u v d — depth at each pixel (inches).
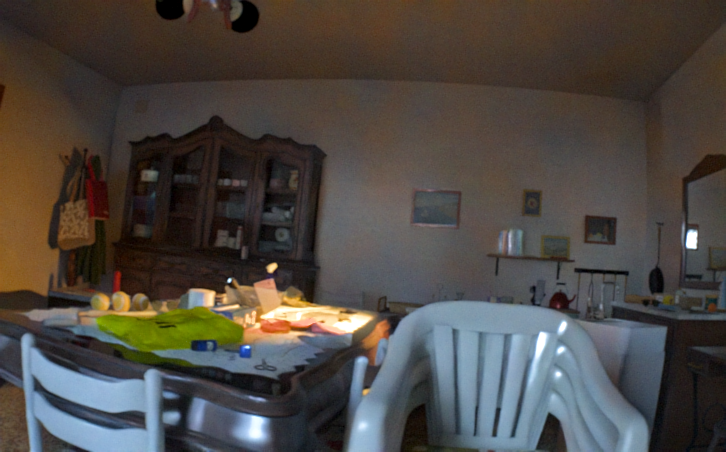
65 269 168.39
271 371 44.22
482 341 48.42
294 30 139.13
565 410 44.34
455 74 162.98
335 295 167.44
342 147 175.44
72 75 162.50
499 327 48.04
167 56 161.60
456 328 48.48
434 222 166.98
